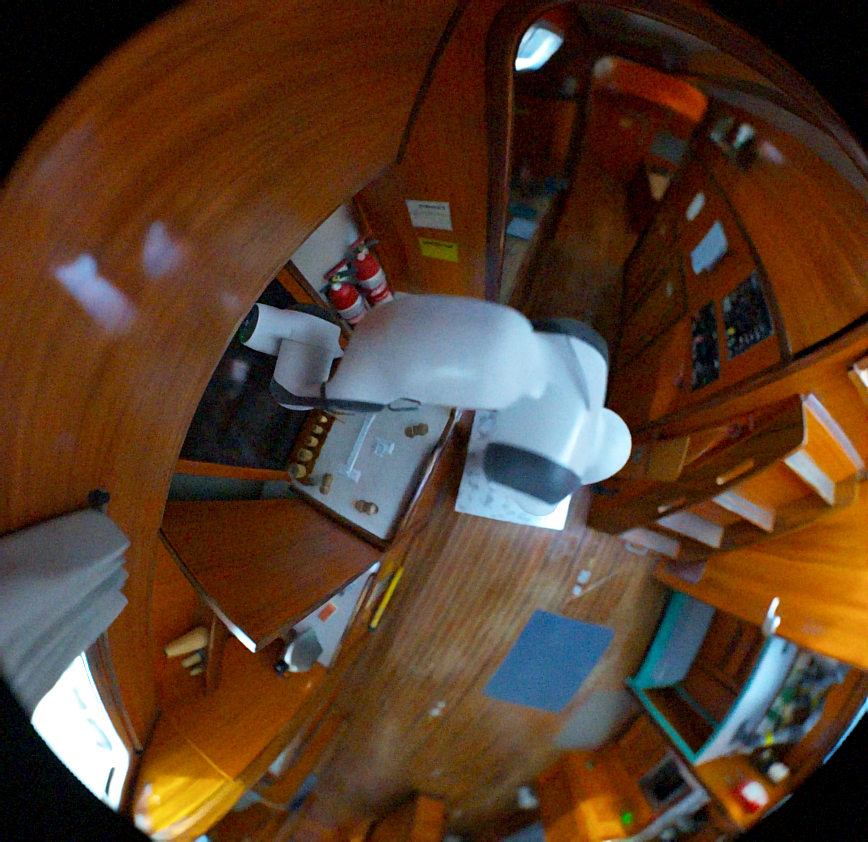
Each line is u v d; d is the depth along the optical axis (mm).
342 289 591
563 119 661
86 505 93
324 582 385
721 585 696
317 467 772
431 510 1225
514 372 179
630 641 1162
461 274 681
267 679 444
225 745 174
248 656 484
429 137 292
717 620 915
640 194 1751
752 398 439
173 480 600
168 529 244
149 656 172
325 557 475
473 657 1299
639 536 1107
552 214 1168
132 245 72
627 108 1170
